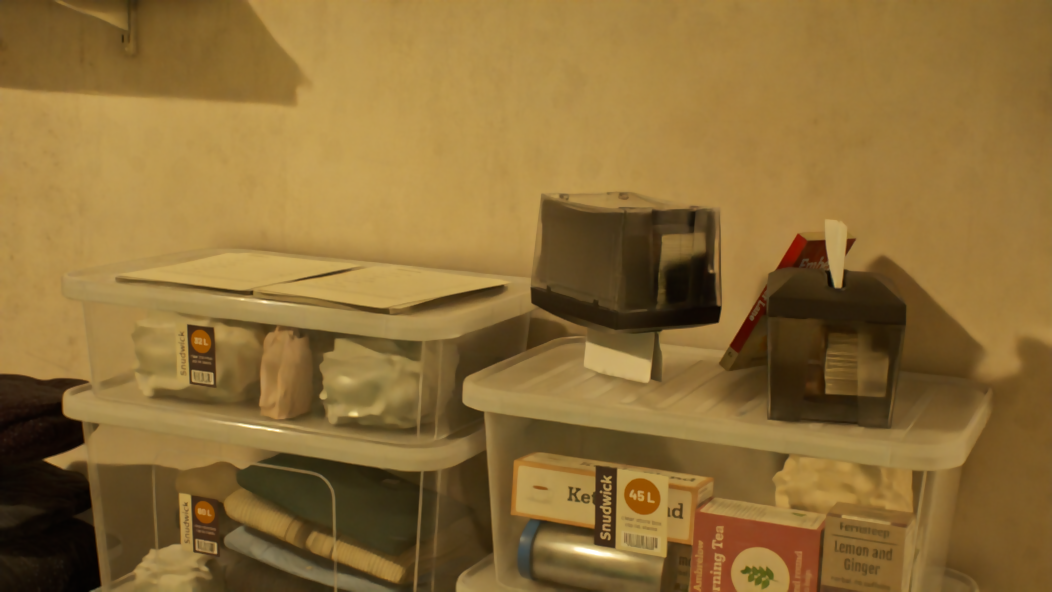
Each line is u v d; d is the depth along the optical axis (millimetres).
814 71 1995
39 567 2176
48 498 2261
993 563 1985
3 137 2549
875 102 1969
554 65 2139
